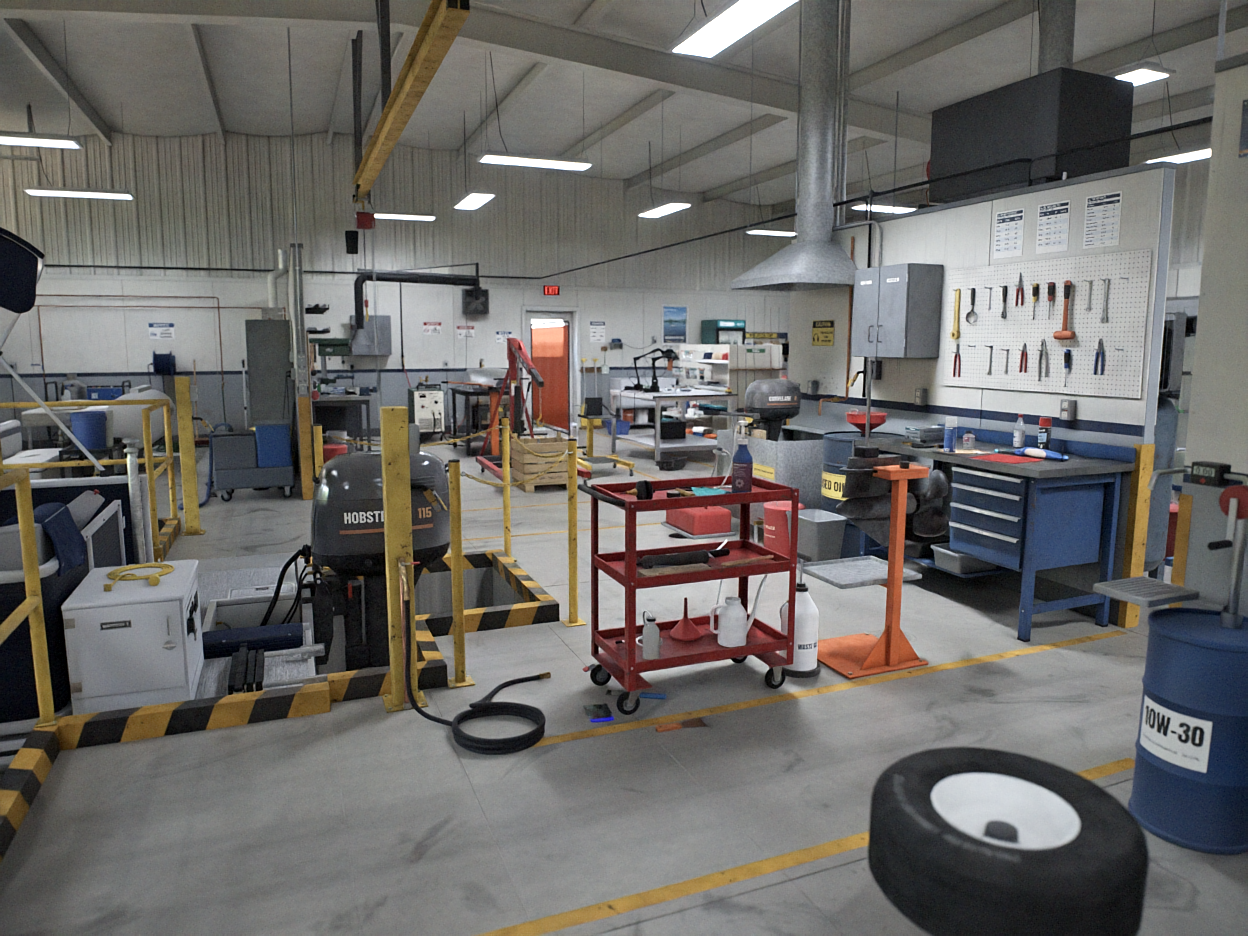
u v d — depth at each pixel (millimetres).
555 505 7839
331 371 13211
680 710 3449
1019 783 1771
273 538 6463
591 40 7884
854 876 2357
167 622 3282
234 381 12692
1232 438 2681
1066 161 4842
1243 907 2192
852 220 15424
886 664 3903
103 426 7791
